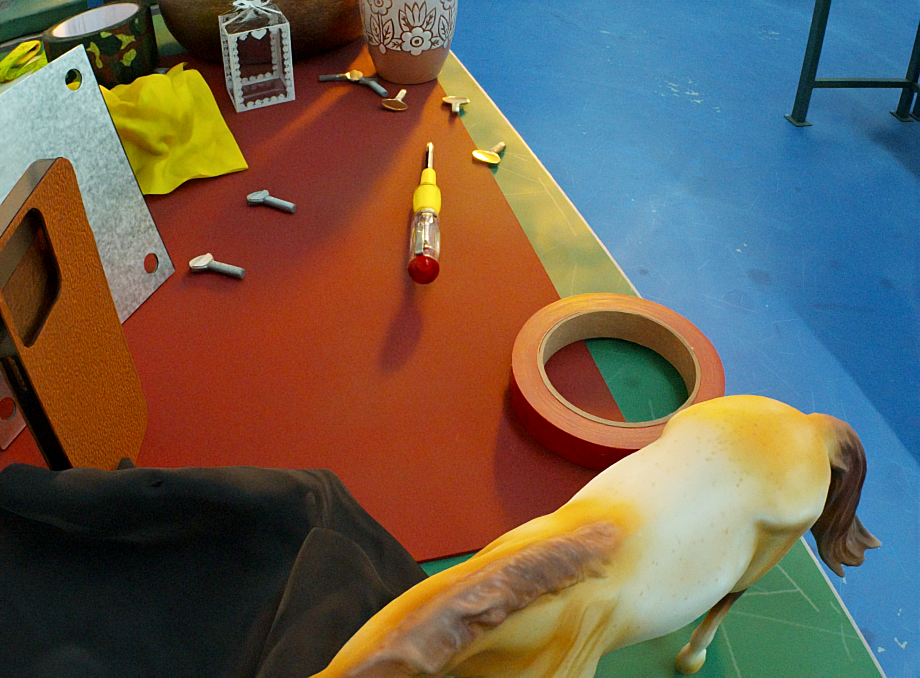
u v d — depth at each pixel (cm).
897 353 167.8
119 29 62.7
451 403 38.1
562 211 51.0
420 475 34.9
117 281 41.3
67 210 27.4
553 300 43.9
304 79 65.6
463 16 317.7
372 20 60.1
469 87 64.9
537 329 39.3
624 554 18.2
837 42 328.5
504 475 35.0
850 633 28.7
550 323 39.7
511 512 33.5
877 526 132.2
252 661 25.9
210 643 28.0
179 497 28.4
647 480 20.0
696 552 19.1
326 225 49.0
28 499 26.4
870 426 151.0
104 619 28.0
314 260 46.3
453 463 35.4
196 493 28.4
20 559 29.4
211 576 29.9
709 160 230.2
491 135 58.5
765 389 159.2
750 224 204.9
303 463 35.3
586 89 264.1
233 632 27.7
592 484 21.1
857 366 164.5
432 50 62.0
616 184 217.2
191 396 38.1
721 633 29.2
